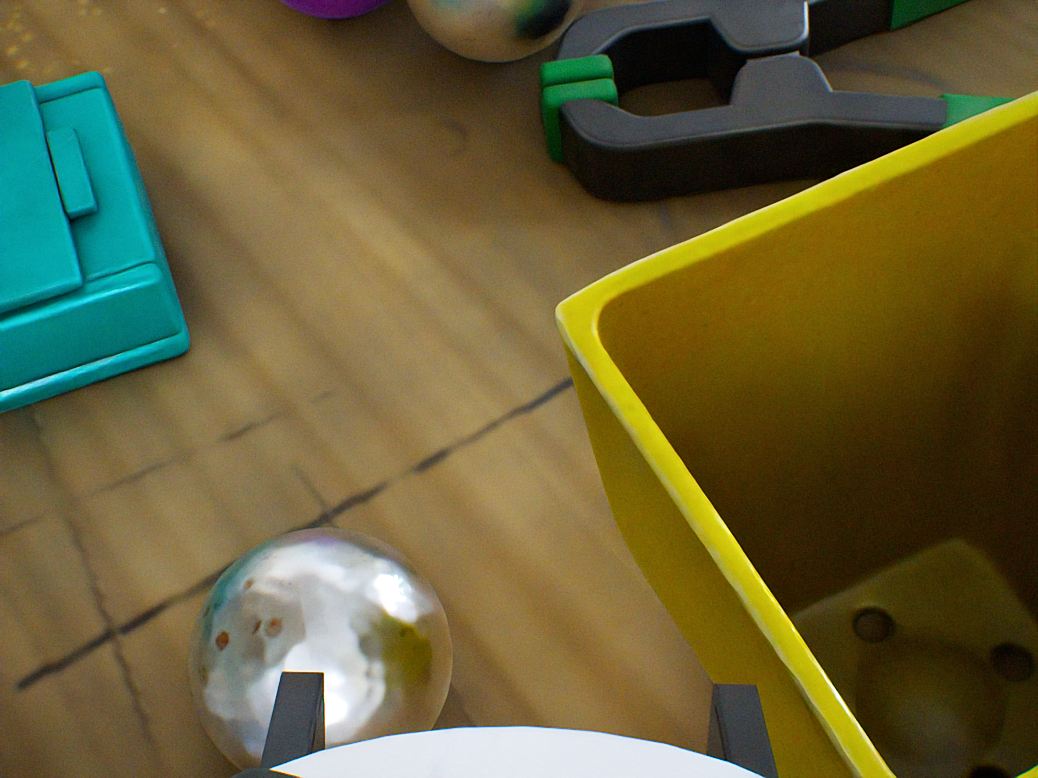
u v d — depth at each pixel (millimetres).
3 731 289
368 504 310
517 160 359
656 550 228
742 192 347
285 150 368
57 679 294
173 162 369
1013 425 276
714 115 336
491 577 298
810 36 361
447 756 125
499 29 353
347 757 128
